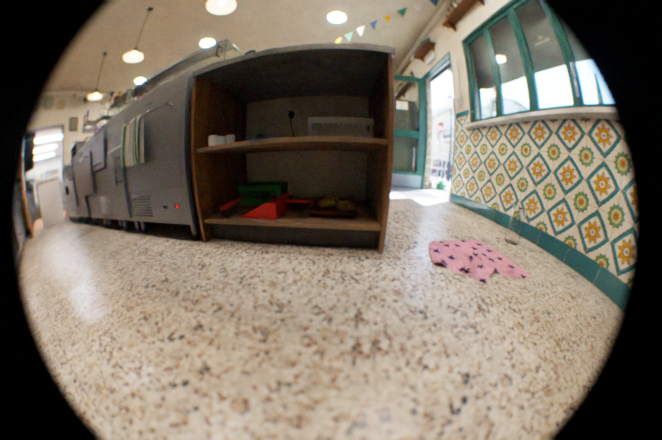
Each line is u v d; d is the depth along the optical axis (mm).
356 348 340
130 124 539
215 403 186
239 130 1035
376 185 847
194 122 625
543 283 401
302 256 737
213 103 719
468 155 1585
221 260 670
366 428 170
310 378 270
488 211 1324
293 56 534
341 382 262
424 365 275
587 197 296
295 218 822
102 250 576
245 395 218
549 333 201
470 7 612
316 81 795
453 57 1350
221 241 841
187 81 534
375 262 696
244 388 231
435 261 648
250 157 1185
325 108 1045
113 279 406
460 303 434
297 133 1113
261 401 213
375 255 750
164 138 628
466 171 1657
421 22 1477
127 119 584
